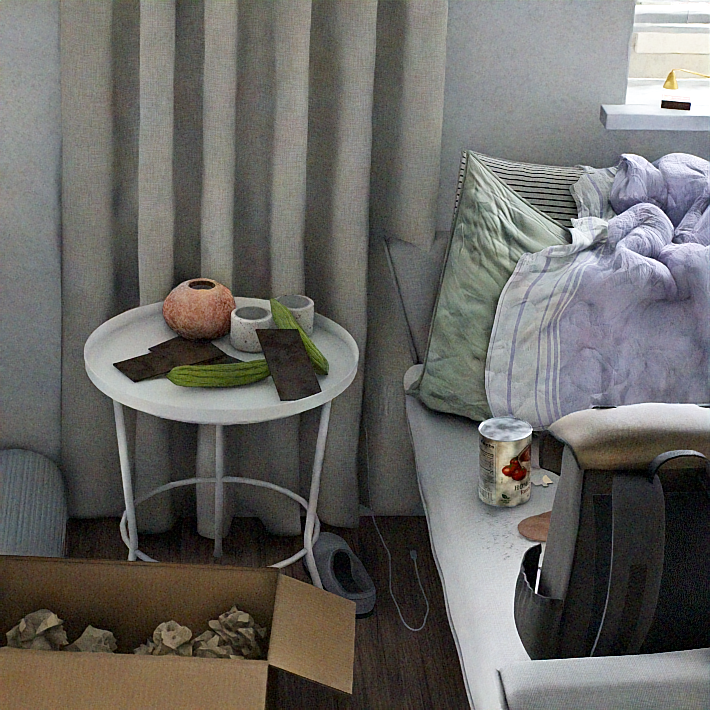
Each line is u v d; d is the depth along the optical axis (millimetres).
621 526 2106
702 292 2897
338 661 2787
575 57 3266
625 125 3263
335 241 3254
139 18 3156
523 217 3034
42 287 3367
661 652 2253
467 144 3317
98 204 3211
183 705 2662
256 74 3184
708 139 3349
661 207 3138
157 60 3066
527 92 3285
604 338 2912
